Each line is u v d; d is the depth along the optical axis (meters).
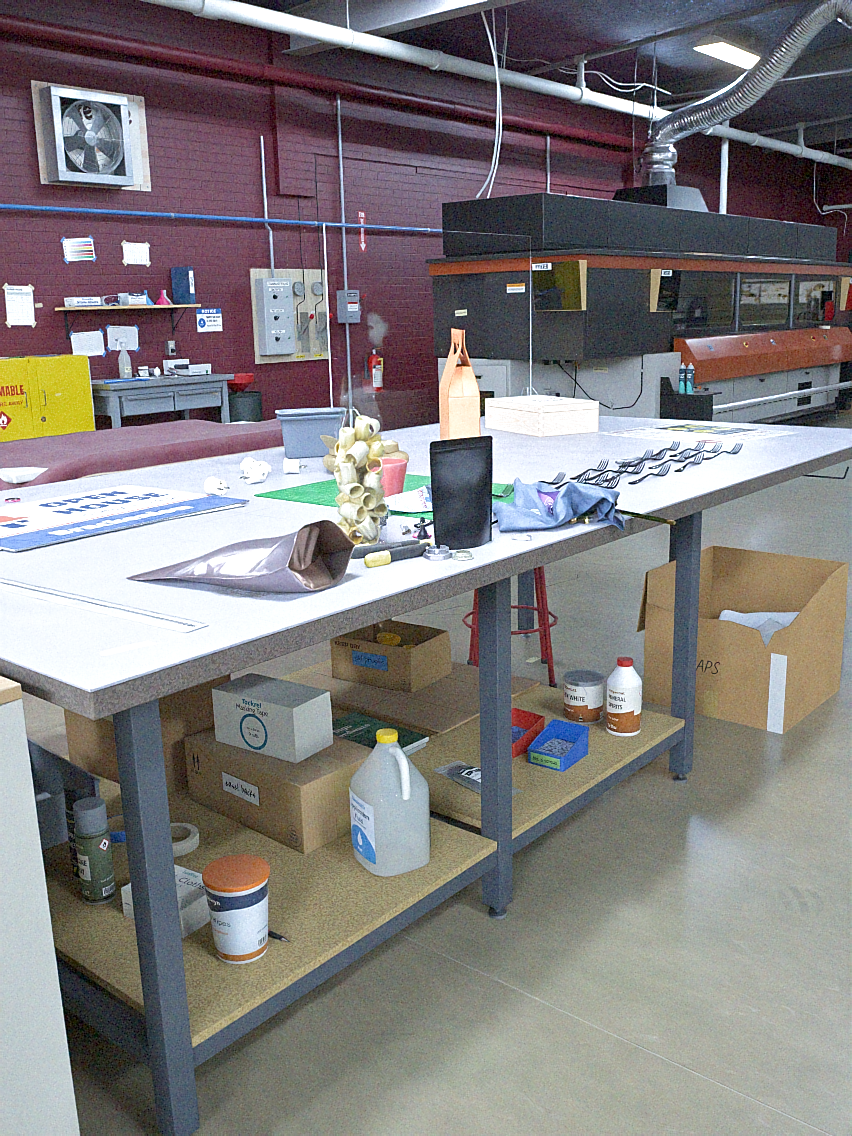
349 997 2.104
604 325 8.145
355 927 1.993
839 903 2.383
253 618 1.535
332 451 2.865
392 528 2.143
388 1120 1.777
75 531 2.159
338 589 1.683
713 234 10.182
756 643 3.327
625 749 2.761
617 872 2.545
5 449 4.866
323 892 2.117
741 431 3.590
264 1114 1.797
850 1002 2.043
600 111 12.223
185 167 8.044
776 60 8.833
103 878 2.081
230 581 1.676
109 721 2.602
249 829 2.385
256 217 8.630
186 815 2.459
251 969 1.871
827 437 3.388
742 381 10.236
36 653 1.399
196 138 8.082
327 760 2.353
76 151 7.331
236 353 8.668
